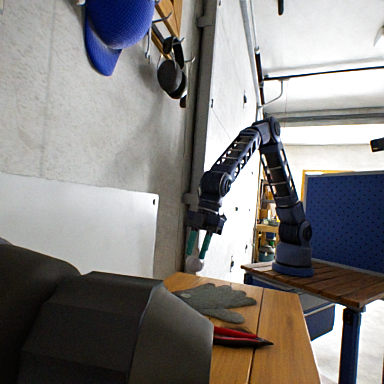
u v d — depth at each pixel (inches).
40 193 14.51
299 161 268.09
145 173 32.42
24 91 16.55
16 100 16.10
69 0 19.37
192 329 2.62
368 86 138.34
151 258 28.48
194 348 2.48
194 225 28.68
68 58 19.68
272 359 15.90
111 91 24.87
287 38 105.31
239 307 23.87
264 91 153.64
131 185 29.52
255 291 28.95
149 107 32.15
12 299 2.58
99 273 3.35
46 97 18.11
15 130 16.18
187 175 47.45
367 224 54.34
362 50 109.13
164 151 37.27
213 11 45.44
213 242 62.79
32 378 2.28
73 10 19.79
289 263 47.46
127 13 20.62
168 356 2.36
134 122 29.14
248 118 109.37
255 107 133.45
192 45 44.38
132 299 2.65
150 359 2.29
